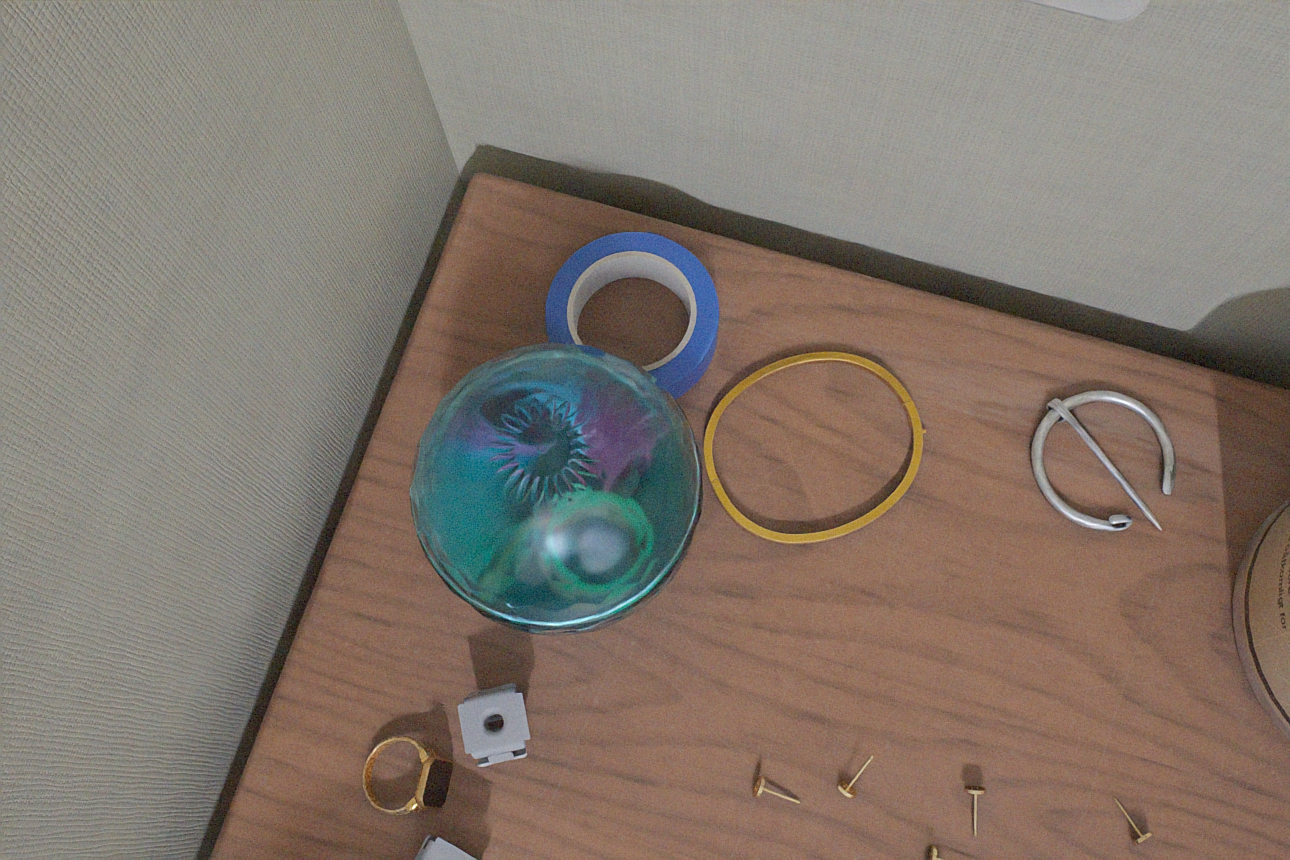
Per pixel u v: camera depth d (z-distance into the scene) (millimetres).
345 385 383
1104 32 265
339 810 332
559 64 345
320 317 349
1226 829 324
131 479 272
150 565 291
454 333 371
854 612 343
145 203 247
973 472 354
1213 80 269
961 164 330
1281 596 313
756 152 357
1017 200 339
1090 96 287
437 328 371
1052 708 334
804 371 364
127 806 315
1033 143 311
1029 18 268
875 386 362
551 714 338
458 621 346
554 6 319
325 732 338
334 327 361
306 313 339
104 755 295
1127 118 290
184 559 308
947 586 345
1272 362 381
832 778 331
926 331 366
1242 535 346
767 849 326
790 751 333
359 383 394
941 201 351
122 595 282
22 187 209
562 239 378
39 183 213
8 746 253
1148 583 343
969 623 342
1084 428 356
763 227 400
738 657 341
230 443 315
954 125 314
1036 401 359
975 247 370
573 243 378
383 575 350
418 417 363
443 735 337
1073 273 367
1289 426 355
